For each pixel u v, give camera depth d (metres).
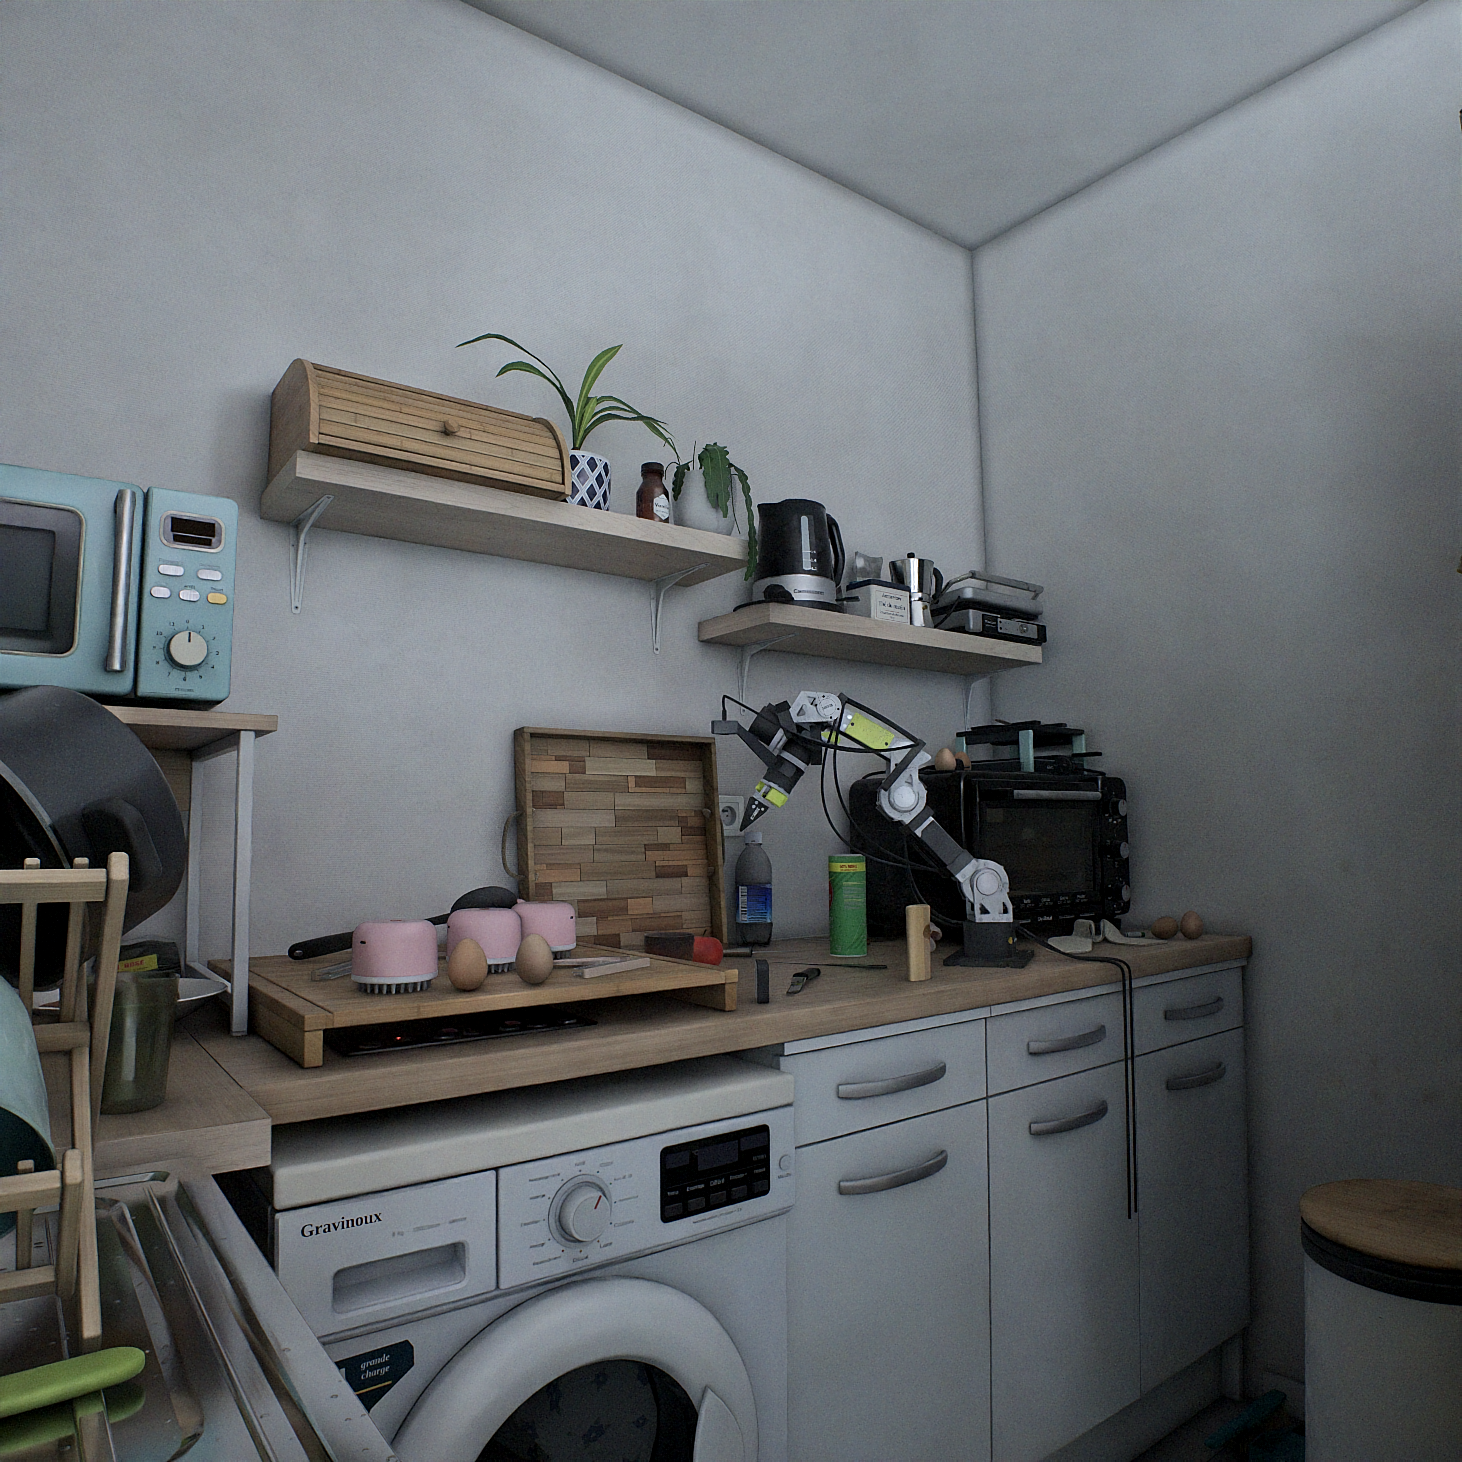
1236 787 2.001
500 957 1.211
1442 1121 1.667
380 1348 0.909
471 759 1.686
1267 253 1.988
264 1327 0.476
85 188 1.391
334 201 1.614
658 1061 1.122
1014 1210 1.489
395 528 1.572
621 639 1.882
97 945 0.539
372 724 1.590
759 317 2.156
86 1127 0.516
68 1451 0.380
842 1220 1.284
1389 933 1.758
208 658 1.108
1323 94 1.899
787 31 1.869
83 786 0.517
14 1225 0.436
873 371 2.359
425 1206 0.930
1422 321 1.751
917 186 2.352
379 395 1.409
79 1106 0.523
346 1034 1.081
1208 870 2.040
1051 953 1.764
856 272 2.353
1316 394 1.903
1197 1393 1.854
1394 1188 1.378
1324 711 1.870
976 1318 1.422
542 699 1.774
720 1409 1.067
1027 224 2.482
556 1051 1.049
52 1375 0.415
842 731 1.709
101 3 1.414
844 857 1.775
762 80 2.001
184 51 1.484
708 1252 1.135
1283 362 1.957
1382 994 1.760
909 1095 1.374
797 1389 1.219
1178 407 2.138
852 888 1.769
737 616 1.887
